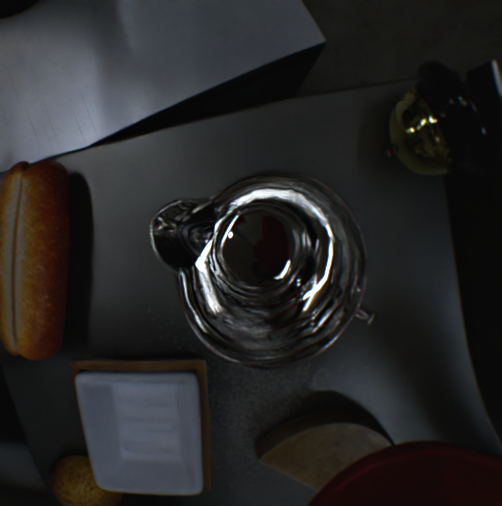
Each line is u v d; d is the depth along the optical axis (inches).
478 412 8.46
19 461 29.89
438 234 8.74
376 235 9.32
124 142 11.10
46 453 12.01
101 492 10.19
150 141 10.91
